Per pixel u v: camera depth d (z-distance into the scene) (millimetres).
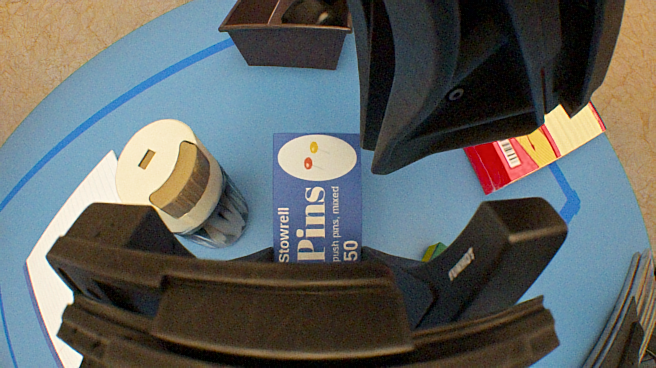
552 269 178
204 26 346
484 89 68
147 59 324
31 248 201
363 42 75
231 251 207
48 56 277
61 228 209
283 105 268
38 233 211
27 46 224
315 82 280
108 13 311
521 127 74
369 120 106
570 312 153
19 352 126
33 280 177
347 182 144
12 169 261
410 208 217
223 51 313
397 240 206
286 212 141
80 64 346
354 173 144
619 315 114
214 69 299
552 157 185
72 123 285
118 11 321
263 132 255
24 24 189
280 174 143
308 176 143
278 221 140
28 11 179
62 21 252
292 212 141
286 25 222
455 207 215
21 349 131
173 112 273
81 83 325
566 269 175
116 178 118
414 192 223
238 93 278
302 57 272
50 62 290
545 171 225
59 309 168
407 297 71
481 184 221
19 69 238
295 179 143
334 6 350
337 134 146
